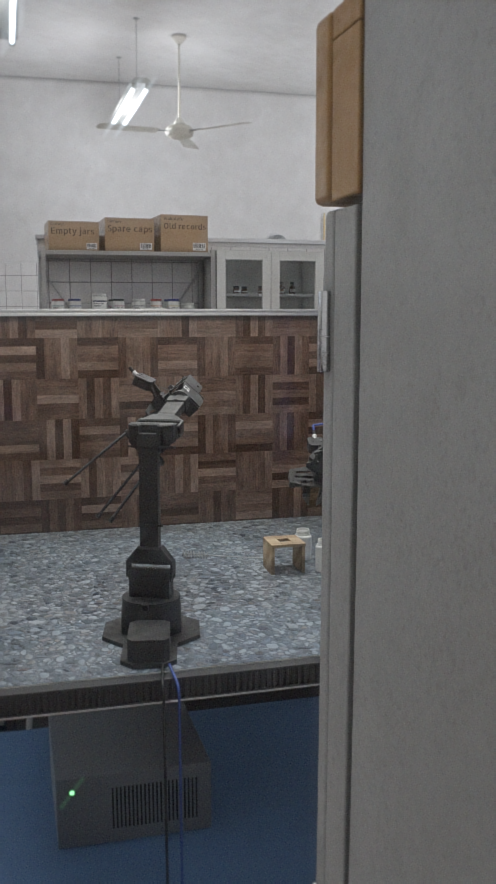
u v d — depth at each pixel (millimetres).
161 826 2188
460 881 486
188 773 2186
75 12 6522
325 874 710
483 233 439
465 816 479
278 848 2135
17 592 2143
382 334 563
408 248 522
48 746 2646
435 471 500
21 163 8419
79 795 2119
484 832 459
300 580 2247
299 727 2776
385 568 573
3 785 2419
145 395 2758
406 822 554
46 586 2192
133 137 8663
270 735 2723
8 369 2637
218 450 2846
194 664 1704
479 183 440
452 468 480
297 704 2943
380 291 563
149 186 8773
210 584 2213
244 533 2731
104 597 2109
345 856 669
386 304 555
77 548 2552
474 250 448
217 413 2828
